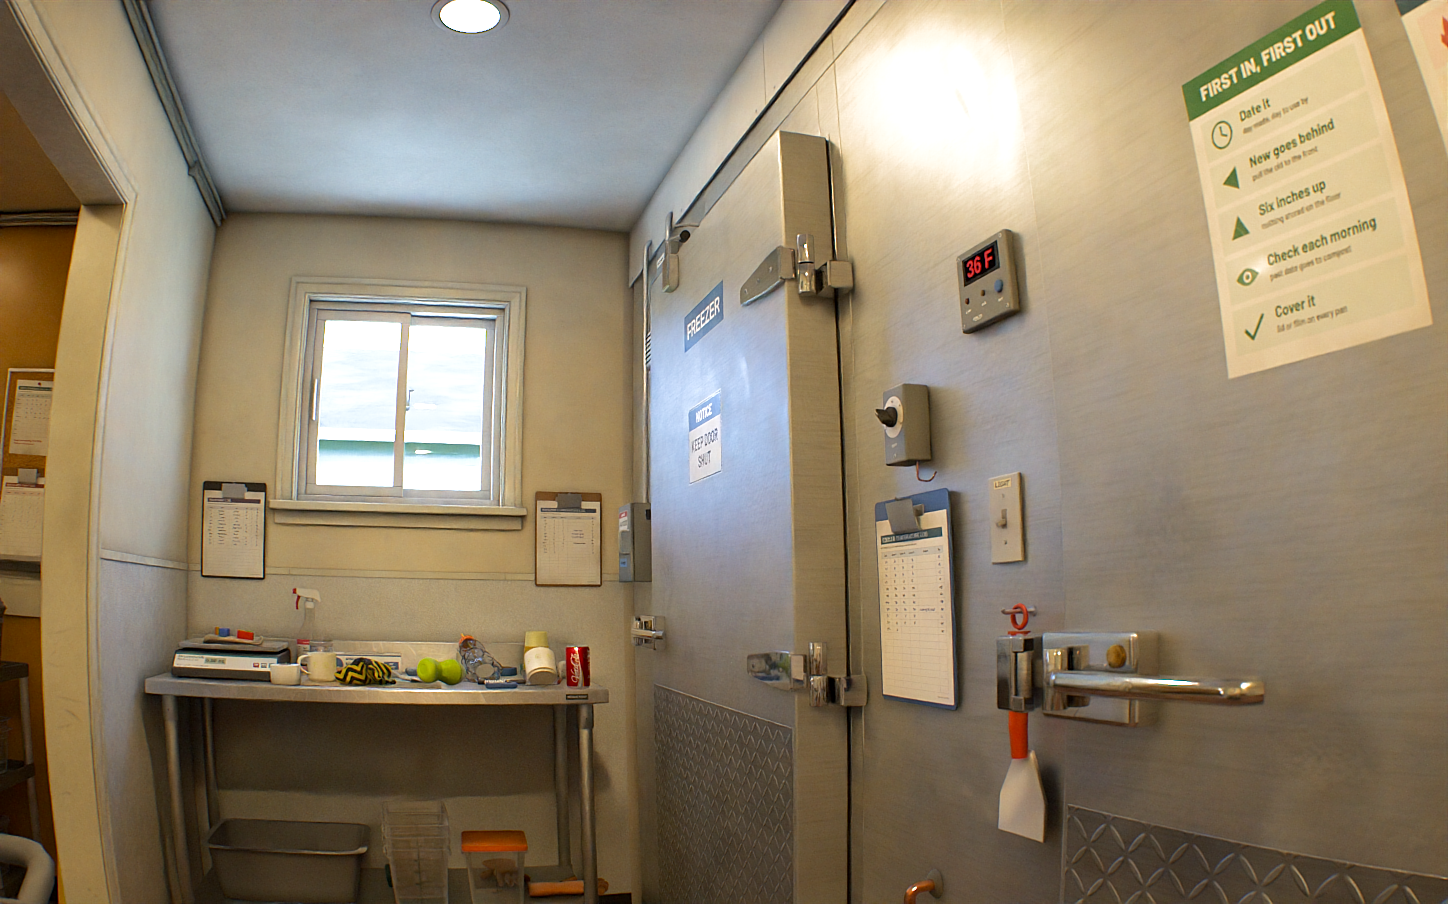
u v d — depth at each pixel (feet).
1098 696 2.510
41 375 8.649
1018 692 3.028
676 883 7.379
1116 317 2.835
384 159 8.845
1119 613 2.775
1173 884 2.378
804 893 5.063
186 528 8.999
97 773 5.589
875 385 5.187
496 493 10.385
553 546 10.350
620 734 10.300
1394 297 1.805
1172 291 2.583
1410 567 1.750
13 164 7.568
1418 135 1.686
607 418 10.799
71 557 5.755
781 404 5.579
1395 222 1.784
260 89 7.180
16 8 3.567
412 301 10.278
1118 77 2.765
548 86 7.705
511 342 10.539
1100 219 2.900
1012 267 3.913
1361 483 1.911
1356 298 1.921
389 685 8.002
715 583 6.649
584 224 10.905
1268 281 2.210
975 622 4.155
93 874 5.400
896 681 4.757
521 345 10.548
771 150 5.847
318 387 9.935
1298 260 2.102
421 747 9.581
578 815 10.002
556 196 10.066
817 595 5.357
